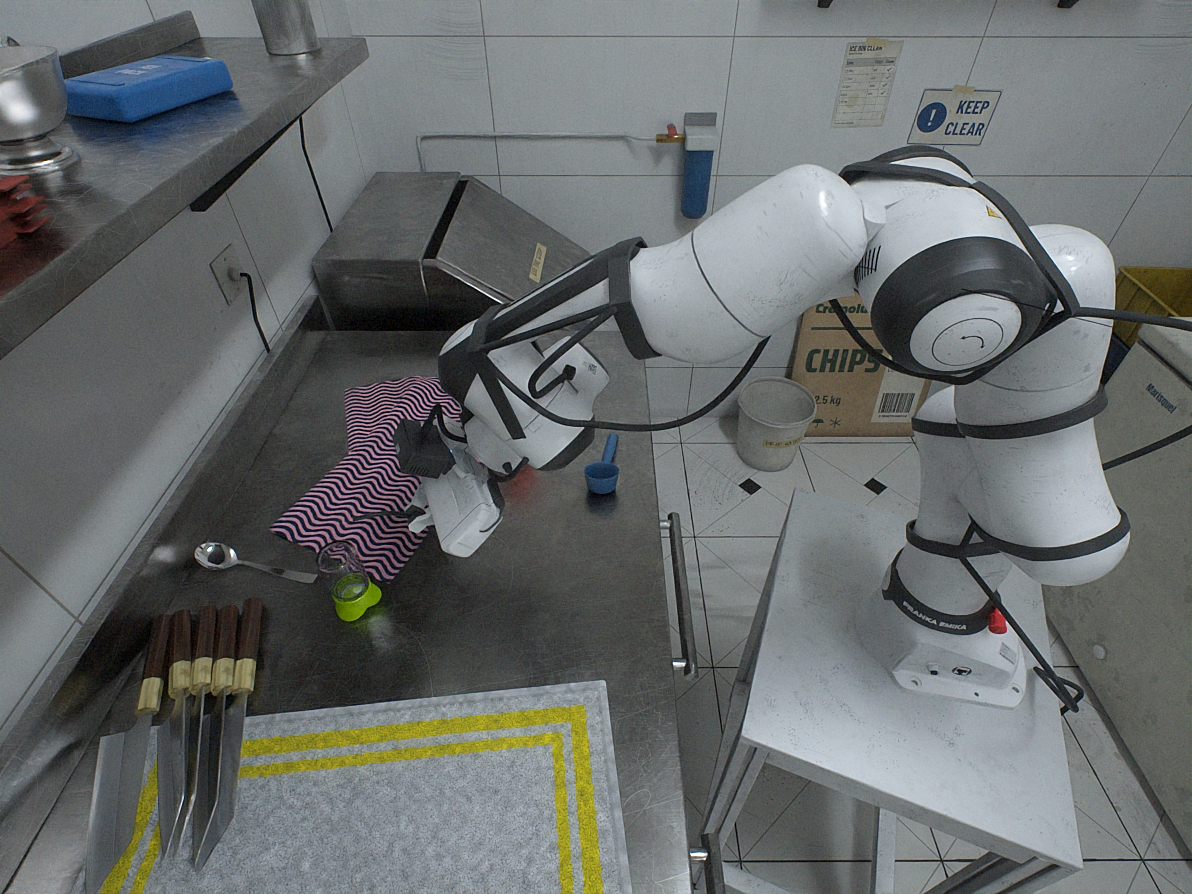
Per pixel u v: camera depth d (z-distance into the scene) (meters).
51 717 0.667
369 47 1.606
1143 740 1.464
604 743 0.715
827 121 1.732
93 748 0.714
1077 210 1.908
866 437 2.394
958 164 0.494
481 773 0.691
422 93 1.680
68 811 0.666
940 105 1.704
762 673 0.853
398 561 0.906
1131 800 1.462
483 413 0.630
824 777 0.782
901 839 1.403
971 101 1.697
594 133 1.736
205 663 0.752
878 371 2.238
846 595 0.945
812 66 1.639
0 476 0.653
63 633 0.730
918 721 0.805
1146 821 1.430
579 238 1.964
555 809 0.665
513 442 0.643
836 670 0.856
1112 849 1.389
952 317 0.403
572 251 1.757
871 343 2.178
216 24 1.022
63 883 0.619
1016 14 1.562
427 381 1.205
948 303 0.401
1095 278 0.450
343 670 0.784
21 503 0.677
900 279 0.421
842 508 1.073
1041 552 0.582
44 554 0.705
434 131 1.746
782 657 0.870
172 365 0.916
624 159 1.799
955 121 1.732
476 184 1.678
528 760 0.701
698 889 1.333
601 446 1.088
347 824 0.654
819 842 1.398
